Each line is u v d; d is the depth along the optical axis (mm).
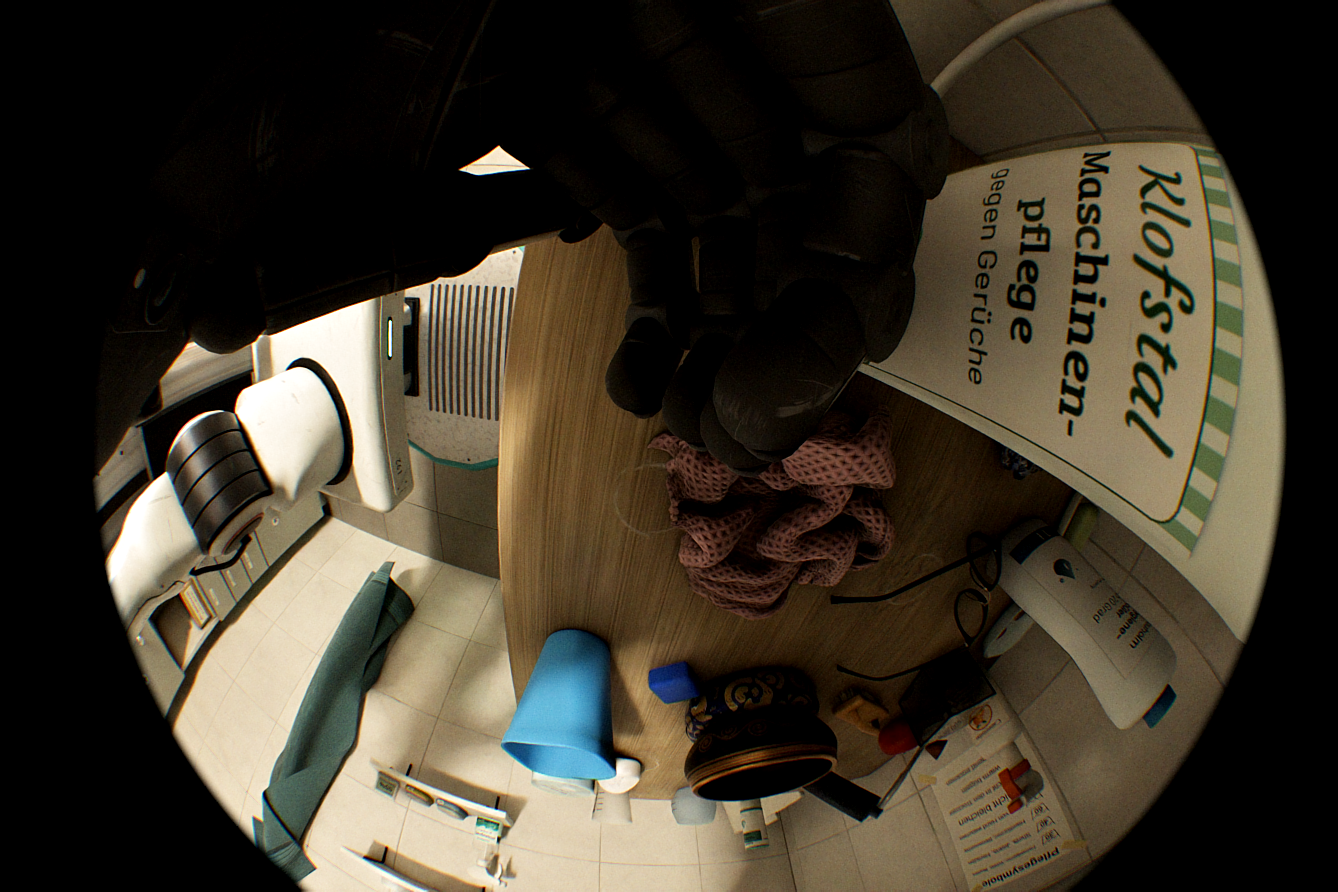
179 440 88
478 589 1229
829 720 328
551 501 204
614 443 195
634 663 258
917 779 367
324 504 1143
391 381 345
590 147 80
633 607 235
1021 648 320
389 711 623
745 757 191
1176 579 108
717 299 98
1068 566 178
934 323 76
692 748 224
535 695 178
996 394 59
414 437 831
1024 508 243
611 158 85
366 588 843
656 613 238
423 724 648
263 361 270
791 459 160
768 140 55
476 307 740
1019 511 243
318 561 940
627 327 121
